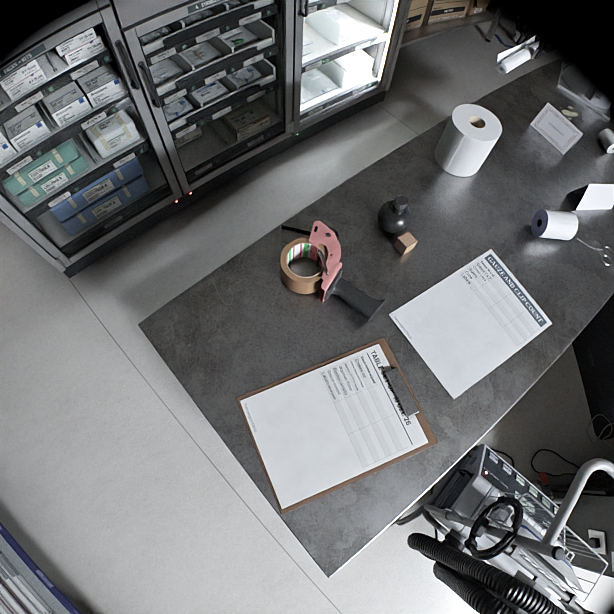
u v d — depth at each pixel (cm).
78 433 151.0
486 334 71.5
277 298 73.8
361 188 81.1
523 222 79.1
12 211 117.8
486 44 222.1
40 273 171.7
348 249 76.8
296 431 66.3
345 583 135.6
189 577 136.1
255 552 138.9
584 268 76.0
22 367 158.8
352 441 65.7
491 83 209.1
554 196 81.3
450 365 69.9
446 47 218.7
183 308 73.2
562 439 149.7
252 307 73.3
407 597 133.9
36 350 161.0
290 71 141.5
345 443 65.6
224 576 136.4
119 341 162.0
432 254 76.5
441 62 213.5
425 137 85.6
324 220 78.7
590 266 76.2
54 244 143.0
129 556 138.0
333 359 70.0
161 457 148.6
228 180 178.7
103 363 159.3
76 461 147.8
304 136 184.4
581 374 157.3
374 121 197.1
